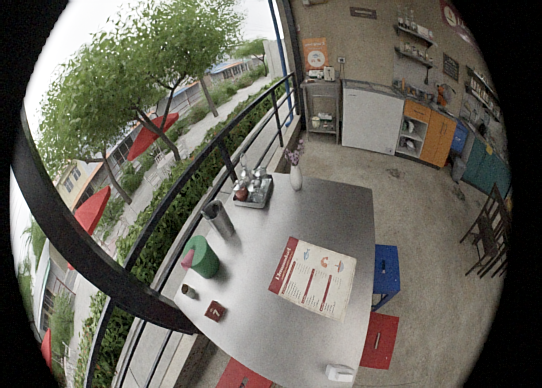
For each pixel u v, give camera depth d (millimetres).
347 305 387
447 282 489
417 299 643
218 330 445
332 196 673
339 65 1714
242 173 806
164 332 1082
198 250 524
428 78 819
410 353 420
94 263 241
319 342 349
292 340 378
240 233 691
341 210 613
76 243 181
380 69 1362
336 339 336
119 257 1198
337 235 552
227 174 1101
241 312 475
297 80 2131
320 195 697
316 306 423
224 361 881
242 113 1132
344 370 220
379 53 1205
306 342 362
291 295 471
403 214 1147
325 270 487
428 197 1082
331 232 569
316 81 1805
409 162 1504
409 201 1192
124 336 1030
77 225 206
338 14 1140
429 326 428
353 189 659
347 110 1669
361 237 510
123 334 1024
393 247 666
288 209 701
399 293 772
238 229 708
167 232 1811
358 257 470
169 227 1847
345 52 1519
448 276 508
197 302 528
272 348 376
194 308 513
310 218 638
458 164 740
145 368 787
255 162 2410
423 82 936
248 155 2607
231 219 758
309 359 325
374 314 514
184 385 688
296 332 391
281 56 1954
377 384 430
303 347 354
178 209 1844
